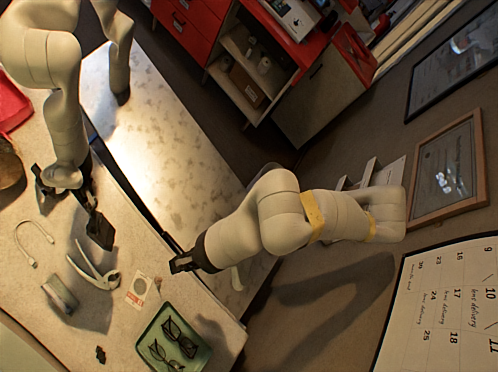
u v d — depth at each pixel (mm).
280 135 2324
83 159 439
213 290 1019
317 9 1588
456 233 482
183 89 2021
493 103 593
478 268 387
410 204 678
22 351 479
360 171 1157
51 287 617
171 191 1041
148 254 800
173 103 1134
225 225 461
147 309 755
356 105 1839
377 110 1401
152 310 762
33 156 685
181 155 1095
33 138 695
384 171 938
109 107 996
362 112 1623
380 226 524
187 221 1041
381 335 506
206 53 1730
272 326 982
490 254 384
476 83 698
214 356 808
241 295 1064
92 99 967
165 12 1688
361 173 1136
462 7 1132
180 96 1995
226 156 2047
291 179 393
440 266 464
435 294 438
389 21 2270
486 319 338
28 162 674
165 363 715
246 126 2082
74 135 394
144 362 706
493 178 472
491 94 618
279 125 2216
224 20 1494
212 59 1831
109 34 761
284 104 2047
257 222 448
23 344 497
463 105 694
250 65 1690
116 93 1021
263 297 1226
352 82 1577
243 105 1910
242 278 510
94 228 586
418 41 1364
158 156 1050
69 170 401
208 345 787
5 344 461
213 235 481
